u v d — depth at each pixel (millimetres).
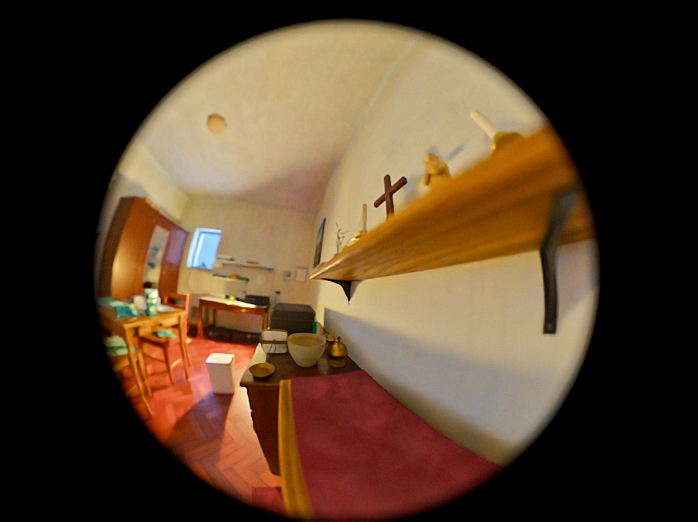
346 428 129
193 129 502
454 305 208
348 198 916
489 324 139
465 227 91
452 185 63
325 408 172
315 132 1075
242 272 2276
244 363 1240
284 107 713
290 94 583
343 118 906
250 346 1744
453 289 215
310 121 927
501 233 80
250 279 2334
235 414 503
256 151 1209
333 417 152
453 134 181
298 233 2856
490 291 148
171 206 1279
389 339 362
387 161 470
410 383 252
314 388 228
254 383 269
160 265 1044
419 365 247
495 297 139
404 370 282
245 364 1227
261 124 847
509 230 71
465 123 140
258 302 2014
